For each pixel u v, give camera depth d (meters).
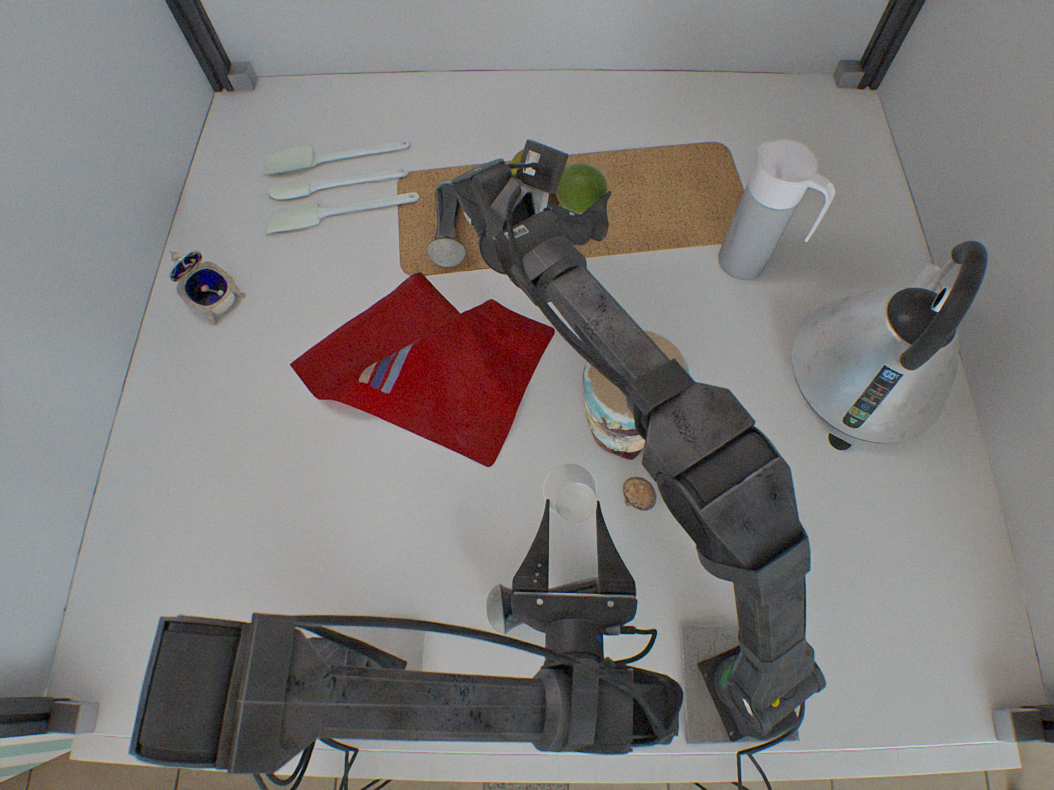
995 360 0.835
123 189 0.905
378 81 1.158
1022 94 0.765
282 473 0.858
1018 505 0.788
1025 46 0.753
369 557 0.811
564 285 0.545
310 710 0.359
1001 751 0.705
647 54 1.127
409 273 0.981
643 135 1.092
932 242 0.979
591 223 0.696
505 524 0.825
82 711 0.709
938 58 0.941
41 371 0.753
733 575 0.467
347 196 1.048
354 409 0.894
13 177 0.699
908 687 0.735
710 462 0.464
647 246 0.994
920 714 0.722
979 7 0.836
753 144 1.081
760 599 0.468
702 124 1.101
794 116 1.108
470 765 0.716
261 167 1.079
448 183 0.989
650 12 1.050
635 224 1.011
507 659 0.759
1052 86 0.713
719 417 0.473
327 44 1.111
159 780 1.448
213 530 0.827
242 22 1.066
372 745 0.723
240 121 1.126
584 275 0.548
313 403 0.898
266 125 1.120
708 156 1.067
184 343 0.942
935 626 0.762
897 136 1.071
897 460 0.850
